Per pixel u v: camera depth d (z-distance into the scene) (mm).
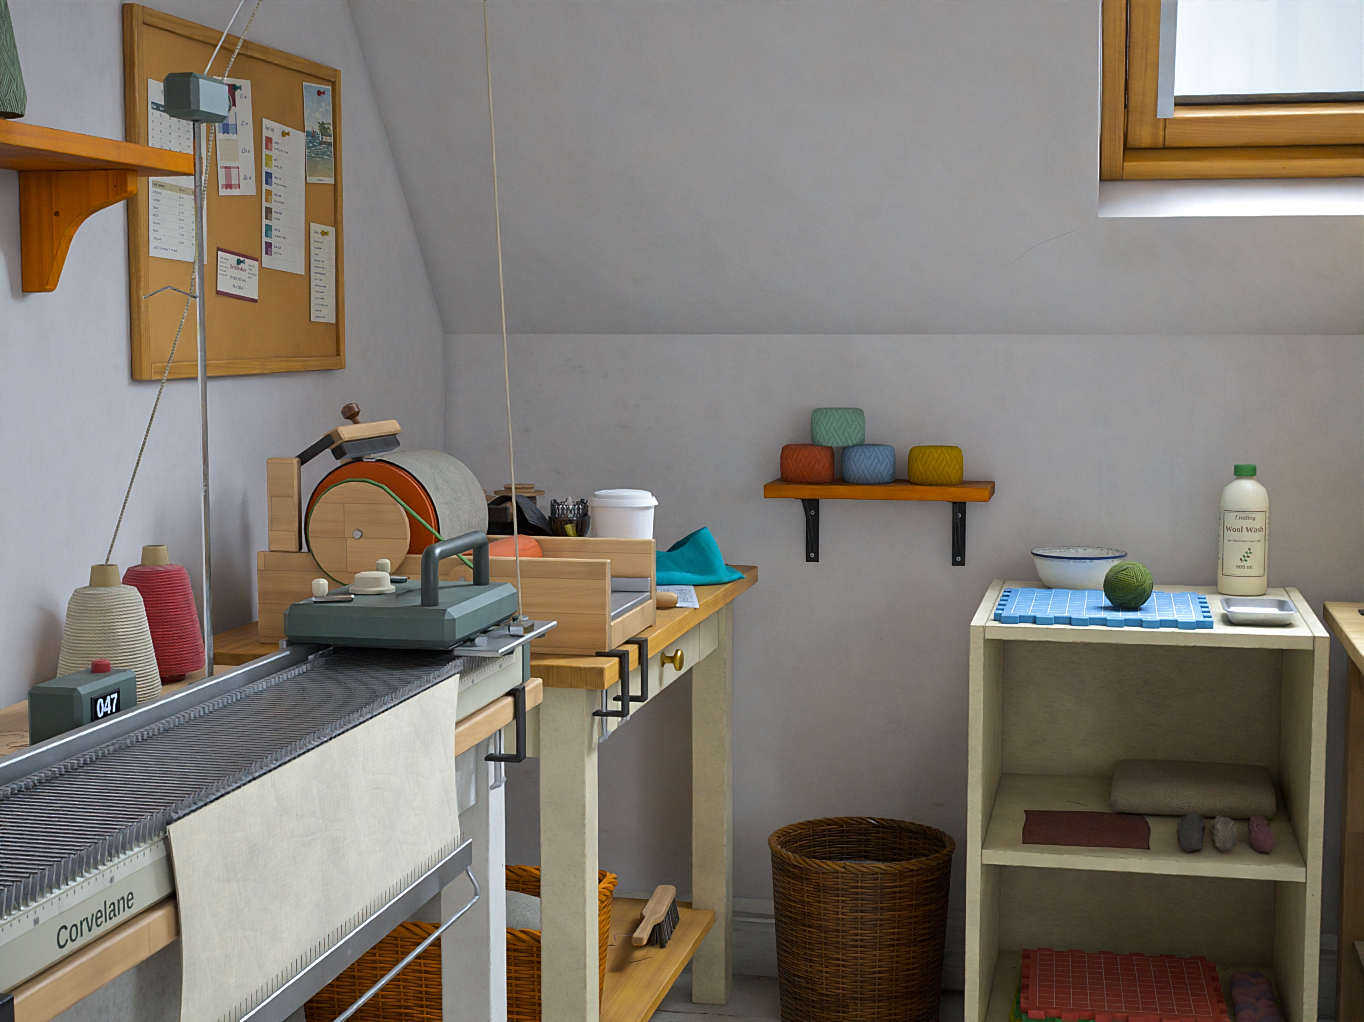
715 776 3164
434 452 2557
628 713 2341
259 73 2607
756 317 3236
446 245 3235
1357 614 2933
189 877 1337
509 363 3360
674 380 3300
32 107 2085
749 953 3347
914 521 3235
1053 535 3188
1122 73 2896
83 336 2198
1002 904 3229
